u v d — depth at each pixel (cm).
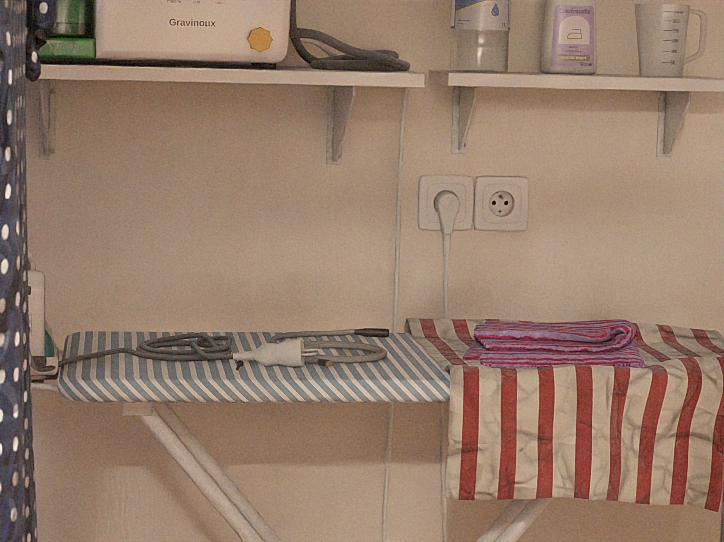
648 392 241.0
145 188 278.6
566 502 293.5
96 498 283.6
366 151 282.2
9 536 86.0
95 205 277.9
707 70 287.5
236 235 281.3
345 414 287.0
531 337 254.2
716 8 286.5
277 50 252.9
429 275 285.9
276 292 283.2
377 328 269.2
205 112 278.3
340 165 282.0
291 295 283.5
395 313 282.6
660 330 272.7
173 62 276.7
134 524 284.9
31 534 106.7
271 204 281.3
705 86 270.3
